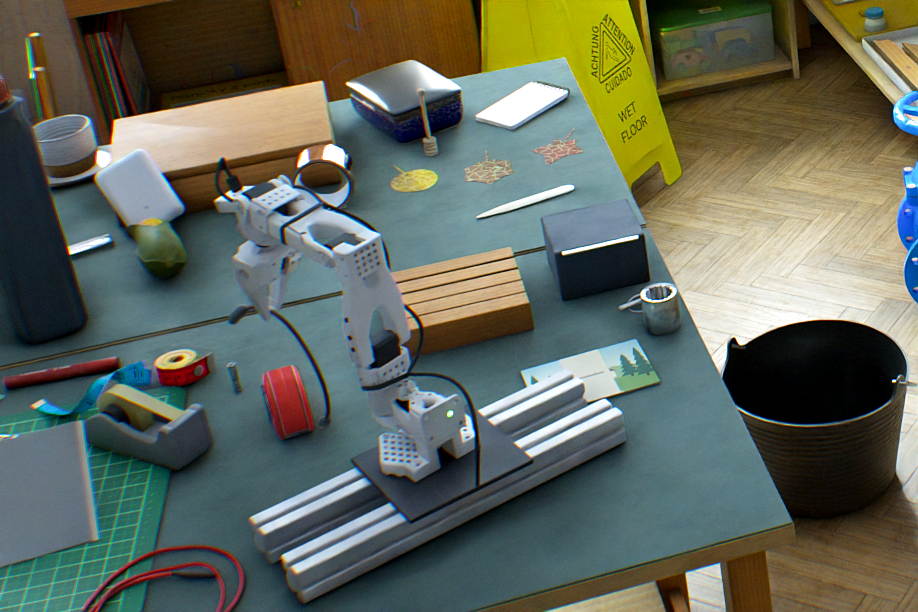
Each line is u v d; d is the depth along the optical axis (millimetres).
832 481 2958
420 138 2736
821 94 4585
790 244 3881
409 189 2582
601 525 1846
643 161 4080
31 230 2192
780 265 3801
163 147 2599
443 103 2734
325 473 1963
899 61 4182
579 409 2022
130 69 4179
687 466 1929
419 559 1816
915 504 3032
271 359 2186
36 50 3985
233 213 2552
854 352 3169
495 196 2544
